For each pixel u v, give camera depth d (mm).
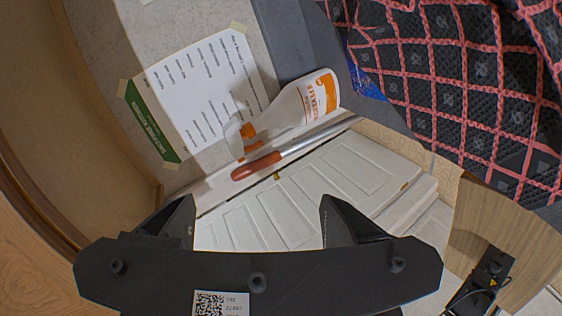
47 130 143
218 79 402
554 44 52
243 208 1714
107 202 234
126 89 316
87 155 225
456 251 428
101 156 266
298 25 403
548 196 109
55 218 105
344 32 323
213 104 421
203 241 1536
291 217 1495
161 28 301
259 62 426
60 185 146
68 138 187
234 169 493
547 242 152
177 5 294
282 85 458
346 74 393
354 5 259
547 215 112
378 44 274
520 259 220
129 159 369
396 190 1368
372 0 188
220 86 411
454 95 205
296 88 399
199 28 337
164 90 358
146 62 316
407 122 310
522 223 214
